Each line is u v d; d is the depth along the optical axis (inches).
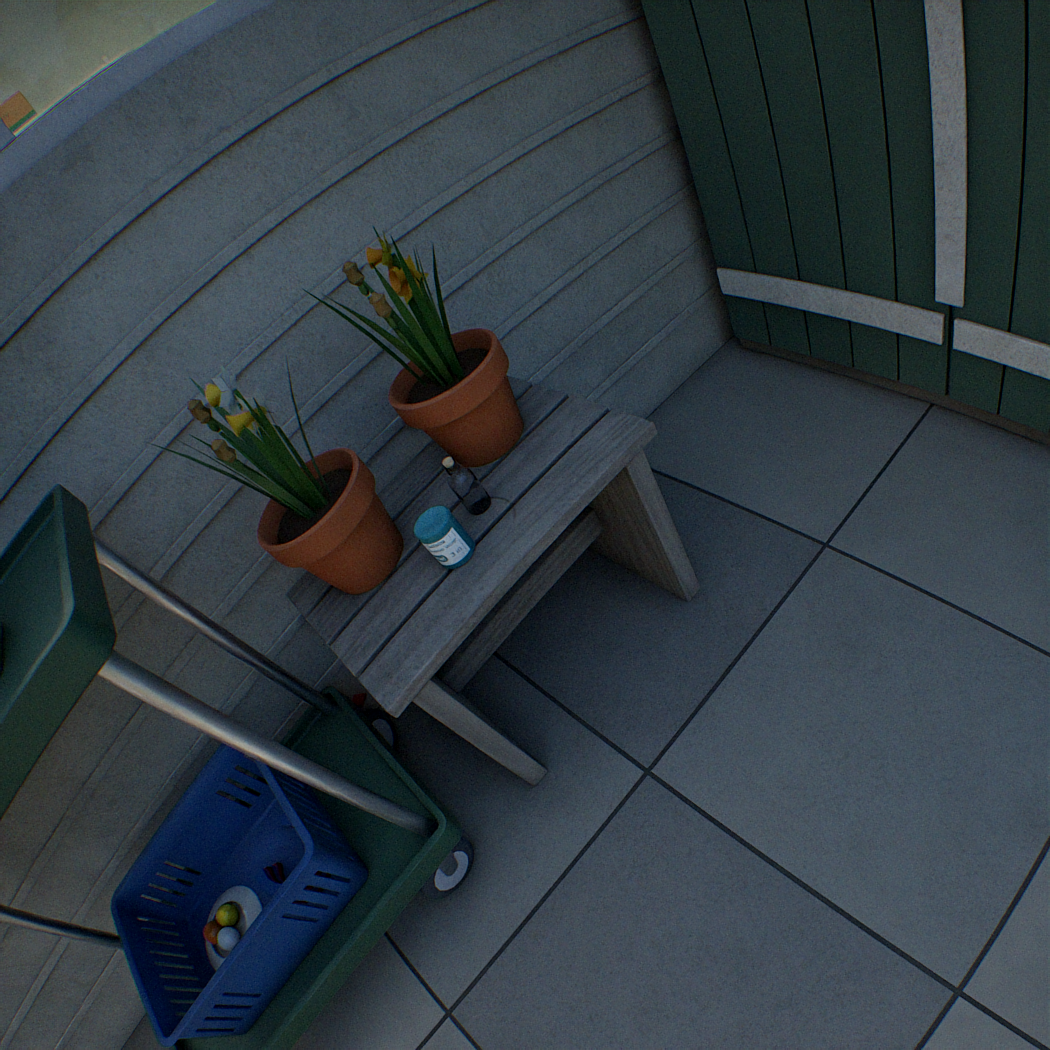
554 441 37.38
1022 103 26.08
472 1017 37.93
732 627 46.95
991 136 29.06
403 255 35.80
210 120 22.77
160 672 36.11
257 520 37.39
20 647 18.46
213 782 37.13
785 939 35.58
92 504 28.37
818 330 53.14
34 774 30.78
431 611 33.28
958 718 38.96
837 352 53.92
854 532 48.04
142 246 23.96
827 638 44.38
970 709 38.99
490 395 34.42
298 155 27.41
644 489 38.71
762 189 43.47
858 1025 32.03
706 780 41.86
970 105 28.18
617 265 49.11
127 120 19.66
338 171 29.48
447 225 36.80
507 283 42.70
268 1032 32.91
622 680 47.37
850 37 28.61
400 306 28.03
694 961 36.36
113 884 38.26
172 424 30.03
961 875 34.39
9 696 16.98
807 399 56.65
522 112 35.50
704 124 40.87
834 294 47.80
